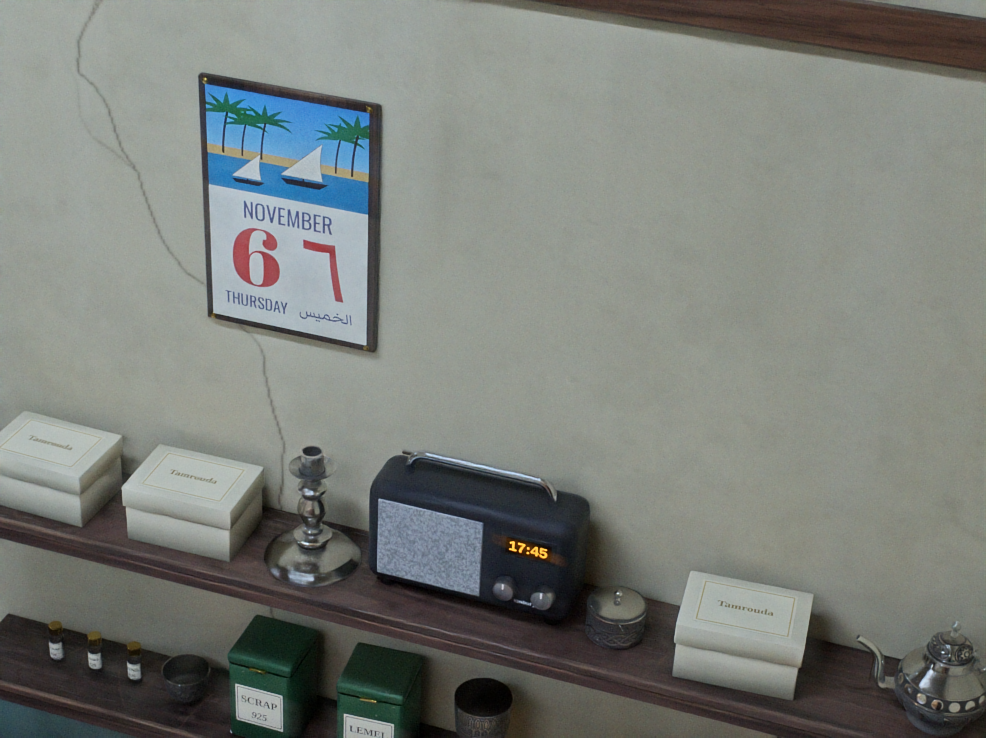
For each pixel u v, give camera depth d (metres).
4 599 2.586
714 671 2.066
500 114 1.957
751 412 2.039
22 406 2.392
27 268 2.274
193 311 2.223
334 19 1.965
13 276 2.288
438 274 2.083
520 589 2.125
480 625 2.148
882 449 2.009
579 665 2.077
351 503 2.293
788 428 2.034
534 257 2.031
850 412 1.999
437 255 2.071
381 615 2.137
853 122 1.835
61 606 2.555
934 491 2.014
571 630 2.149
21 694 2.441
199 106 2.063
